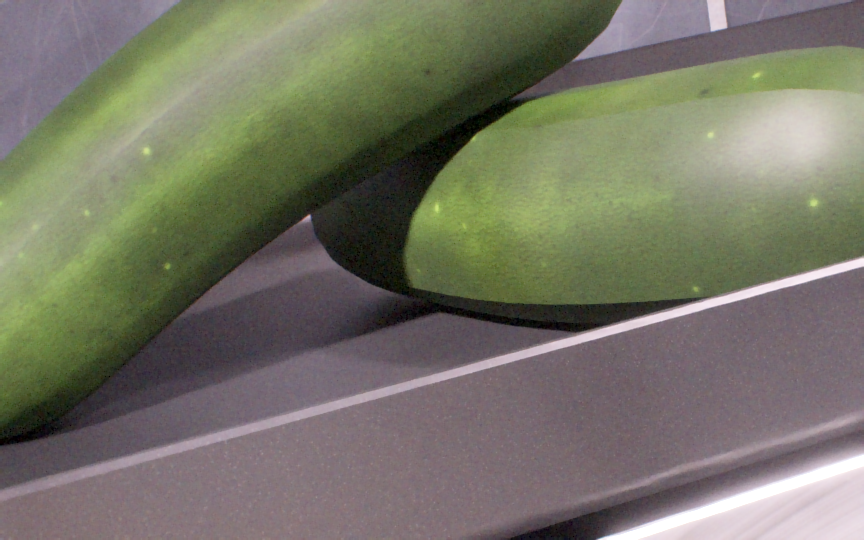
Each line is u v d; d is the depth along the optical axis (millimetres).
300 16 405
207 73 404
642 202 397
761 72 393
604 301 413
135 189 401
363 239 453
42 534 301
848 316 353
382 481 323
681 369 341
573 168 406
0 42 539
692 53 592
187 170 403
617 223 401
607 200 401
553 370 330
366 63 407
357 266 462
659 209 395
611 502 345
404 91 411
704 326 341
